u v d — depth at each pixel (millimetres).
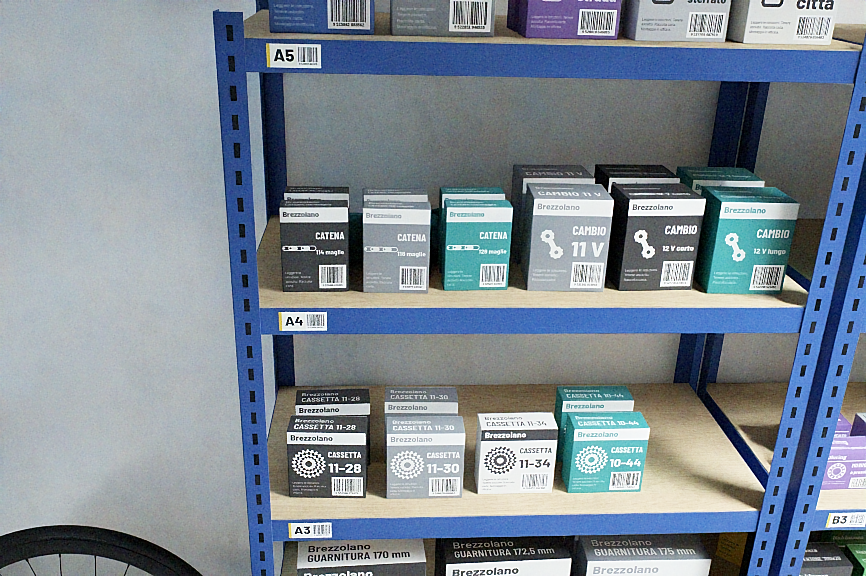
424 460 1389
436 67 1097
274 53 1076
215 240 1650
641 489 1460
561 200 1240
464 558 1503
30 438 1794
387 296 1261
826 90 1613
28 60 1497
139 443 1816
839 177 1190
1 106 1525
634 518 1404
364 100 1563
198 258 1662
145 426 1801
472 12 1123
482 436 1389
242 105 1097
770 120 1629
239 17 1055
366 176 1619
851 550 1598
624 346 1801
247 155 1123
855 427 1580
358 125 1580
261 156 1591
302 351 1756
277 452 1534
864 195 1215
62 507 1867
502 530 1396
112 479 1847
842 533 1661
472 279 1283
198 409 1793
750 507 1422
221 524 1912
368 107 1569
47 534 1684
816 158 1665
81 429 1794
